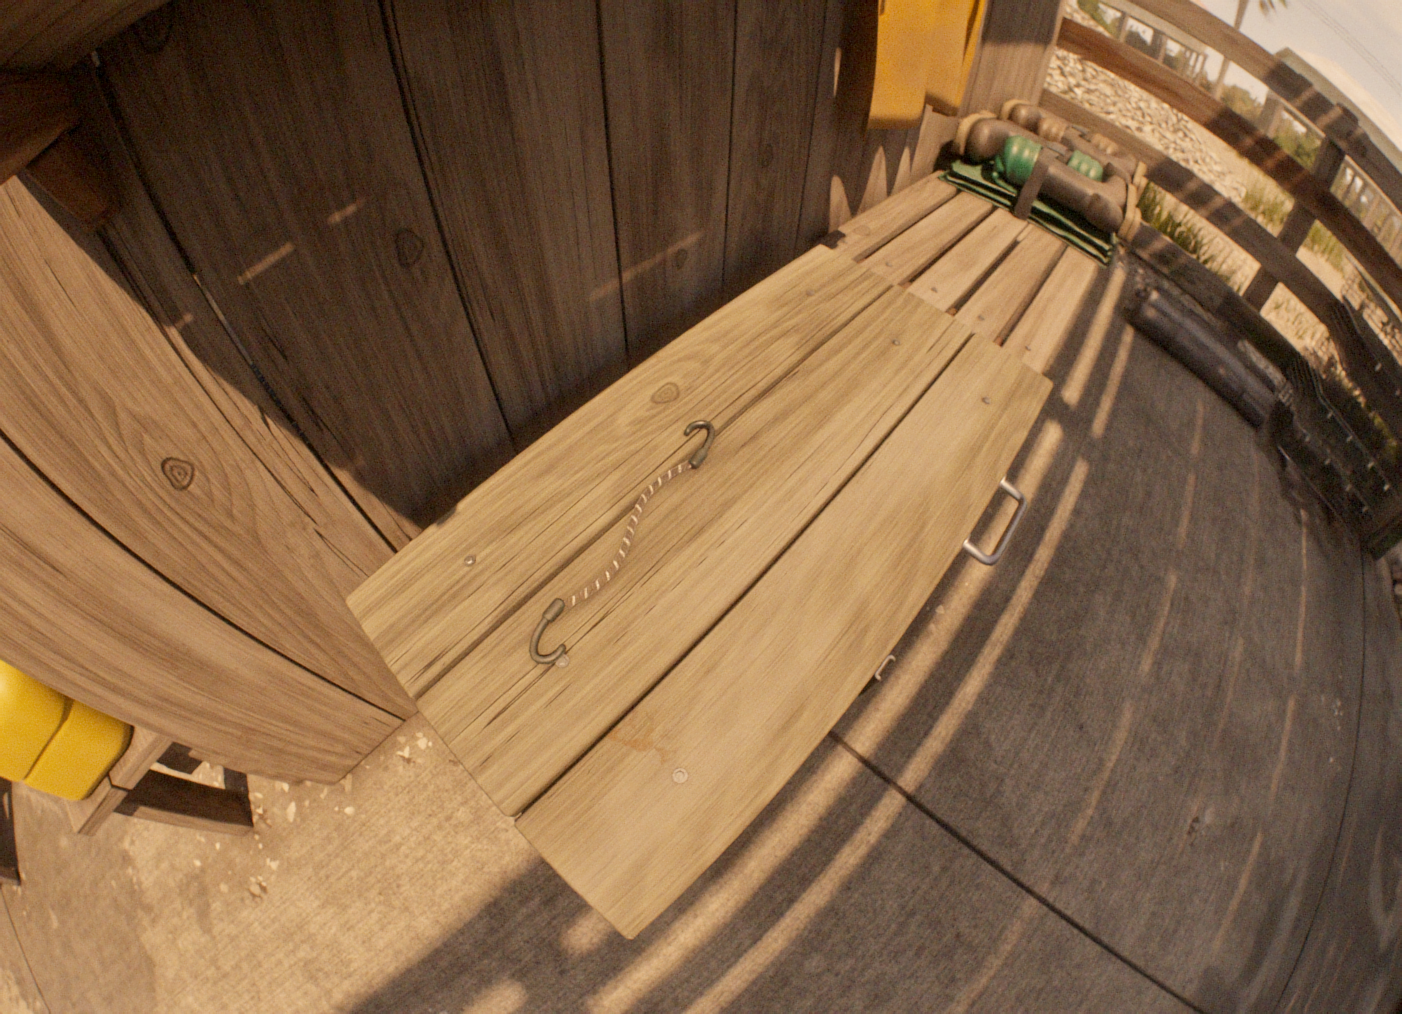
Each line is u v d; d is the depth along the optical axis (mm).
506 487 565
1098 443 1185
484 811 796
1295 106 613
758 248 793
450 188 390
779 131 641
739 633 483
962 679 900
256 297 317
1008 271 862
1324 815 574
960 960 637
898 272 835
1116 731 817
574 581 510
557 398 674
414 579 511
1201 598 946
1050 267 1615
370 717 750
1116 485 1117
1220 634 893
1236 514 1066
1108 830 718
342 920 670
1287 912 477
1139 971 551
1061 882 683
